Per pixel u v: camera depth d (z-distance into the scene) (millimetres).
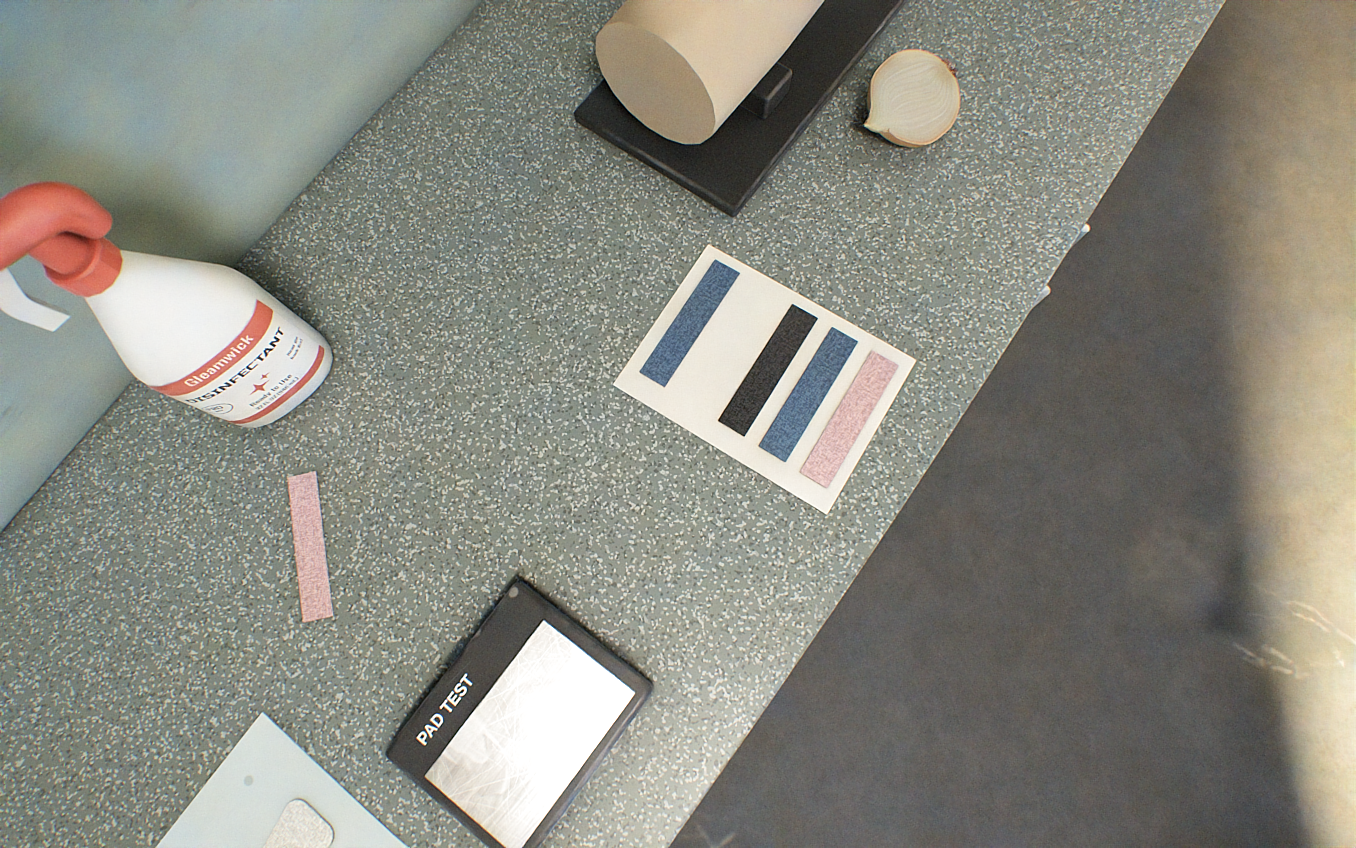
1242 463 1430
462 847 519
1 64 408
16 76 418
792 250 625
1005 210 623
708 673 541
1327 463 1419
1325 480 1411
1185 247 1555
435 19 678
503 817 500
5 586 588
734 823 1319
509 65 691
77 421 606
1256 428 1446
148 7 459
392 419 606
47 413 576
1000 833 1288
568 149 663
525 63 690
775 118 641
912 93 607
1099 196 623
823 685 1372
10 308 390
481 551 574
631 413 596
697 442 587
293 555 581
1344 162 1587
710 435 586
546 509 580
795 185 640
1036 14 674
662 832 515
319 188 668
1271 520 1398
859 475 573
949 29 675
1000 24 673
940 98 608
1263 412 1454
